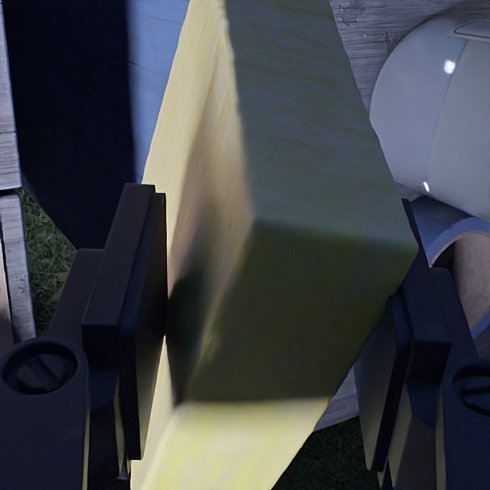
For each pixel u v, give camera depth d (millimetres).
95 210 773
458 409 92
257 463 137
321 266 103
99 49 669
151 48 559
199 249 124
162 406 133
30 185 1047
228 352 112
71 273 119
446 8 493
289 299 106
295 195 103
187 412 122
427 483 101
